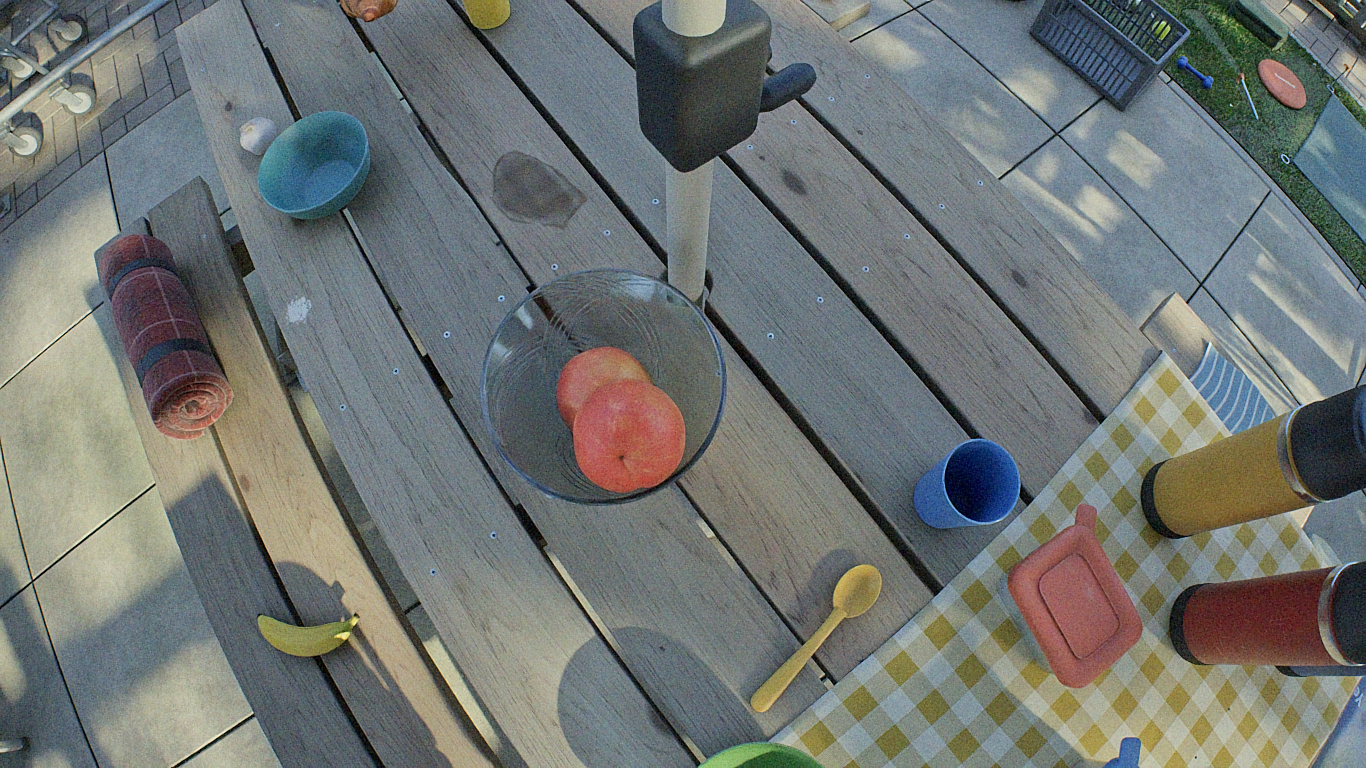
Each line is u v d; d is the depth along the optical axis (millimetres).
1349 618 358
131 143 1694
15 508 1241
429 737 773
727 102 427
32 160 1674
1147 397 674
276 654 799
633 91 815
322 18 870
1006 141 1759
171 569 1230
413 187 752
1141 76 1703
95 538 1237
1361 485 375
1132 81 1742
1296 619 410
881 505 626
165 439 910
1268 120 1888
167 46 1864
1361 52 2127
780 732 540
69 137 1710
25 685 1073
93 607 1173
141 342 830
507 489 1351
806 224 746
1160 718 538
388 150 773
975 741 537
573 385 538
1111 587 533
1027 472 641
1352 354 1539
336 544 868
